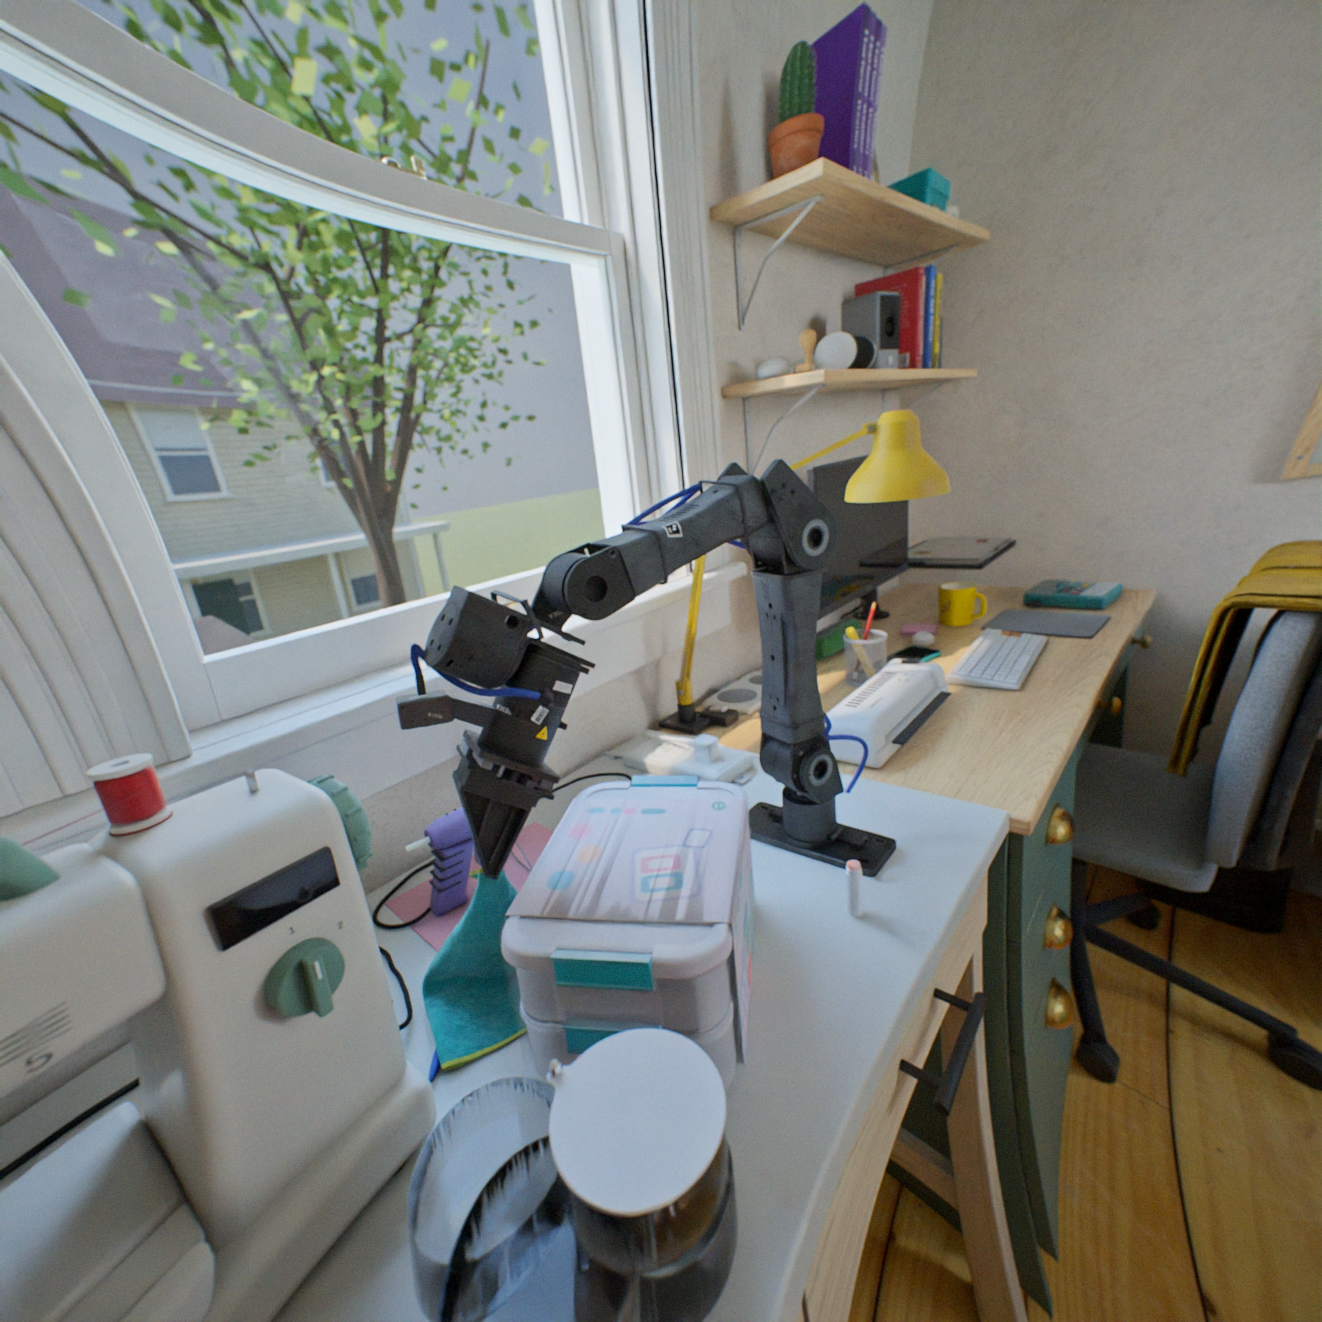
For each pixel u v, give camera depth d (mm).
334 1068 492
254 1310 462
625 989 518
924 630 1646
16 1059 390
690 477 1280
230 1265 459
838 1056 565
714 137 1265
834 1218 537
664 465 1295
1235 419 1671
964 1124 1008
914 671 1234
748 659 1554
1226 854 1188
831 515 715
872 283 1654
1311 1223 1270
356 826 511
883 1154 623
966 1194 1045
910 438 985
